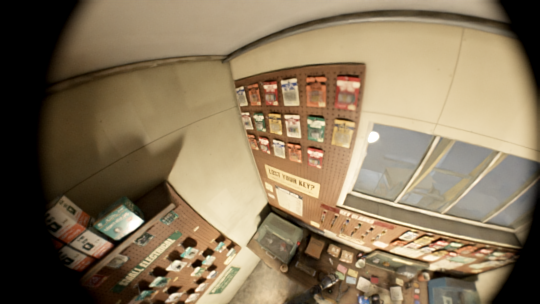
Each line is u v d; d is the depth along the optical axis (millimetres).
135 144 326
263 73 575
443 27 136
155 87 355
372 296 551
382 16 195
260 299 1053
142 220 244
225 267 889
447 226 389
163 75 369
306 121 571
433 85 233
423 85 253
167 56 338
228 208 899
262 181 1187
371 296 569
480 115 158
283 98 572
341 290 683
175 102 455
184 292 474
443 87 214
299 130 602
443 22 115
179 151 521
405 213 579
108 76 184
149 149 384
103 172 214
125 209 199
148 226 253
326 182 706
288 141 704
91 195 166
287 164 819
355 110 422
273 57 498
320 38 360
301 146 670
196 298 558
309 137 591
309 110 533
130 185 312
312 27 310
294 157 707
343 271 830
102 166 211
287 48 443
